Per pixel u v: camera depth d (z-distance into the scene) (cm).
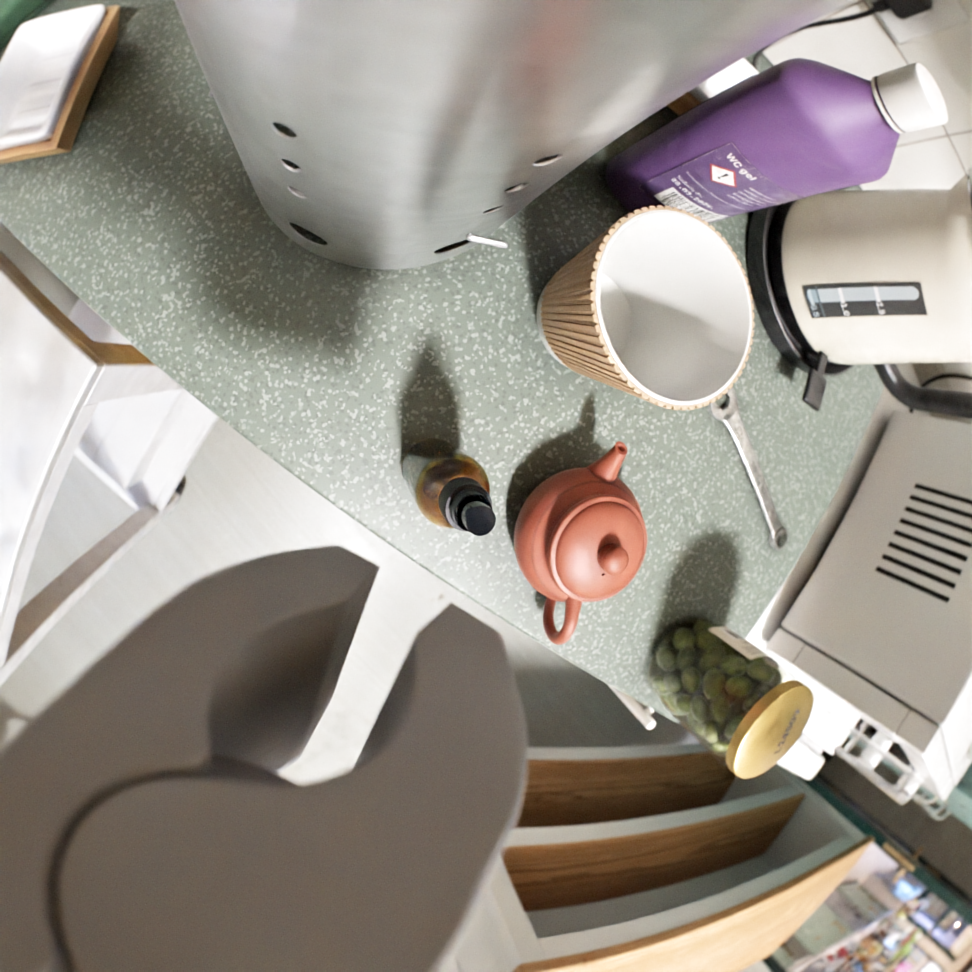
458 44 6.8
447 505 23.2
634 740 164.2
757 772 30.2
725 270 24.5
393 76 8.1
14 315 23.8
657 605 40.2
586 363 26.6
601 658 39.7
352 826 5.8
